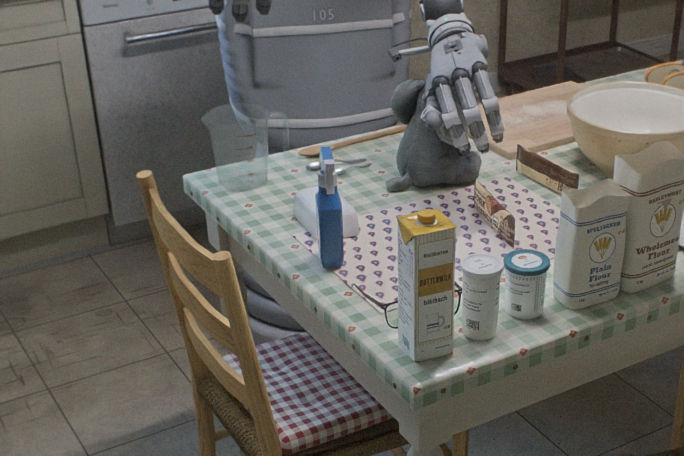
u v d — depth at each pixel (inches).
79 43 127.16
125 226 143.72
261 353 88.22
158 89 134.30
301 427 80.06
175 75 134.68
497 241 81.74
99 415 113.36
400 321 69.16
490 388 72.81
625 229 72.72
